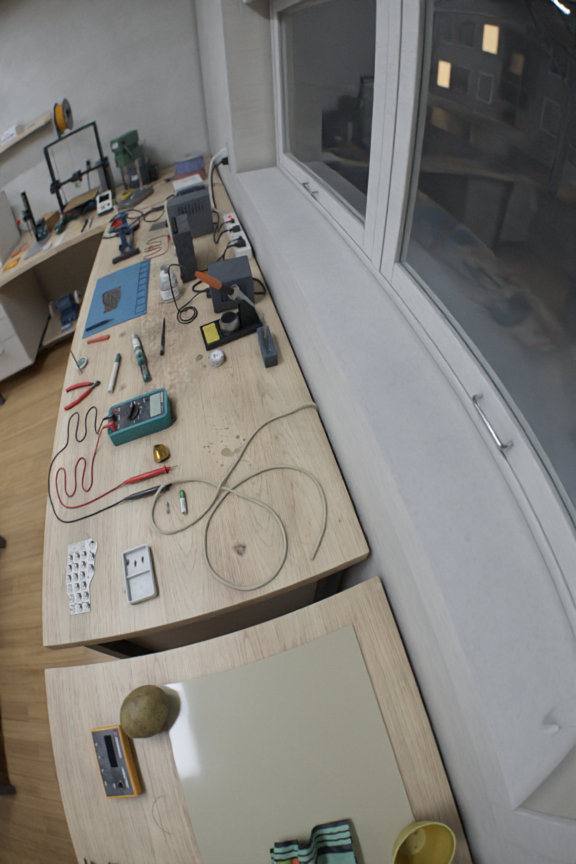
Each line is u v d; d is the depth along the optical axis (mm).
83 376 858
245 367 832
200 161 1628
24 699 966
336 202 759
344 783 369
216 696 453
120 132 1686
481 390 437
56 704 416
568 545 298
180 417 758
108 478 677
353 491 637
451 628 326
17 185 1547
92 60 1248
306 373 805
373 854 293
